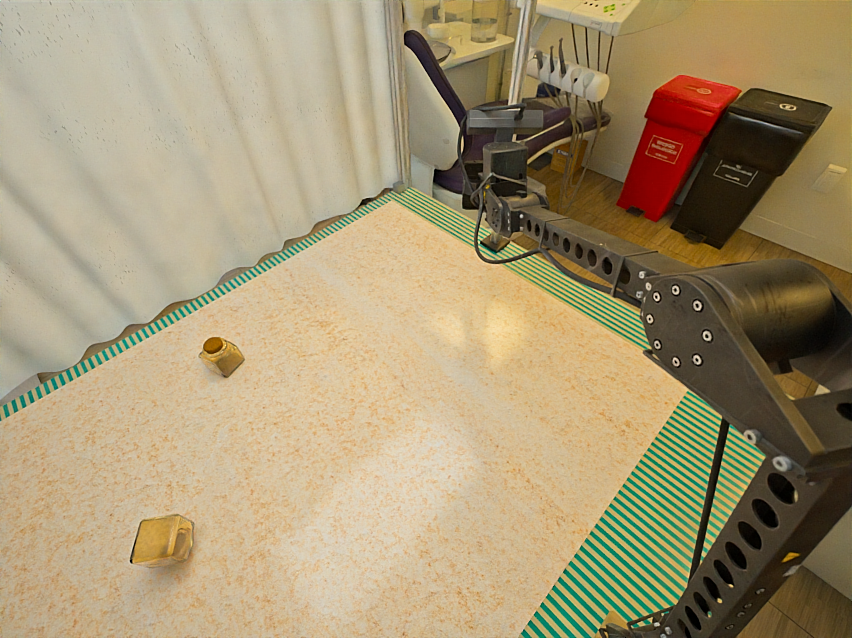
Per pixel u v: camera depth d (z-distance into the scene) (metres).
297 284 1.030
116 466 0.736
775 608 1.177
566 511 0.657
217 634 0.571
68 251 0.788
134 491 0.706
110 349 0.919
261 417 0.789
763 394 0.213
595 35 2.310
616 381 0.810
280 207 1.077
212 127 0.847
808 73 1.777
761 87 1.915
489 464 0.712
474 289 0.994
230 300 1.002
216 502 0.688
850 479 0.213
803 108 1.738
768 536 0.255
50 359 0.856
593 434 0.740
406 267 1.055
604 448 0.723
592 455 0.715
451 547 0.630
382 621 0.573
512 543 0.630
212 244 1.003
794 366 0.272
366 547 0.635
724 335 0.231
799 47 1.755
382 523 0.656
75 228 0.766
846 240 1.994
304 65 0.909
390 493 0.686
